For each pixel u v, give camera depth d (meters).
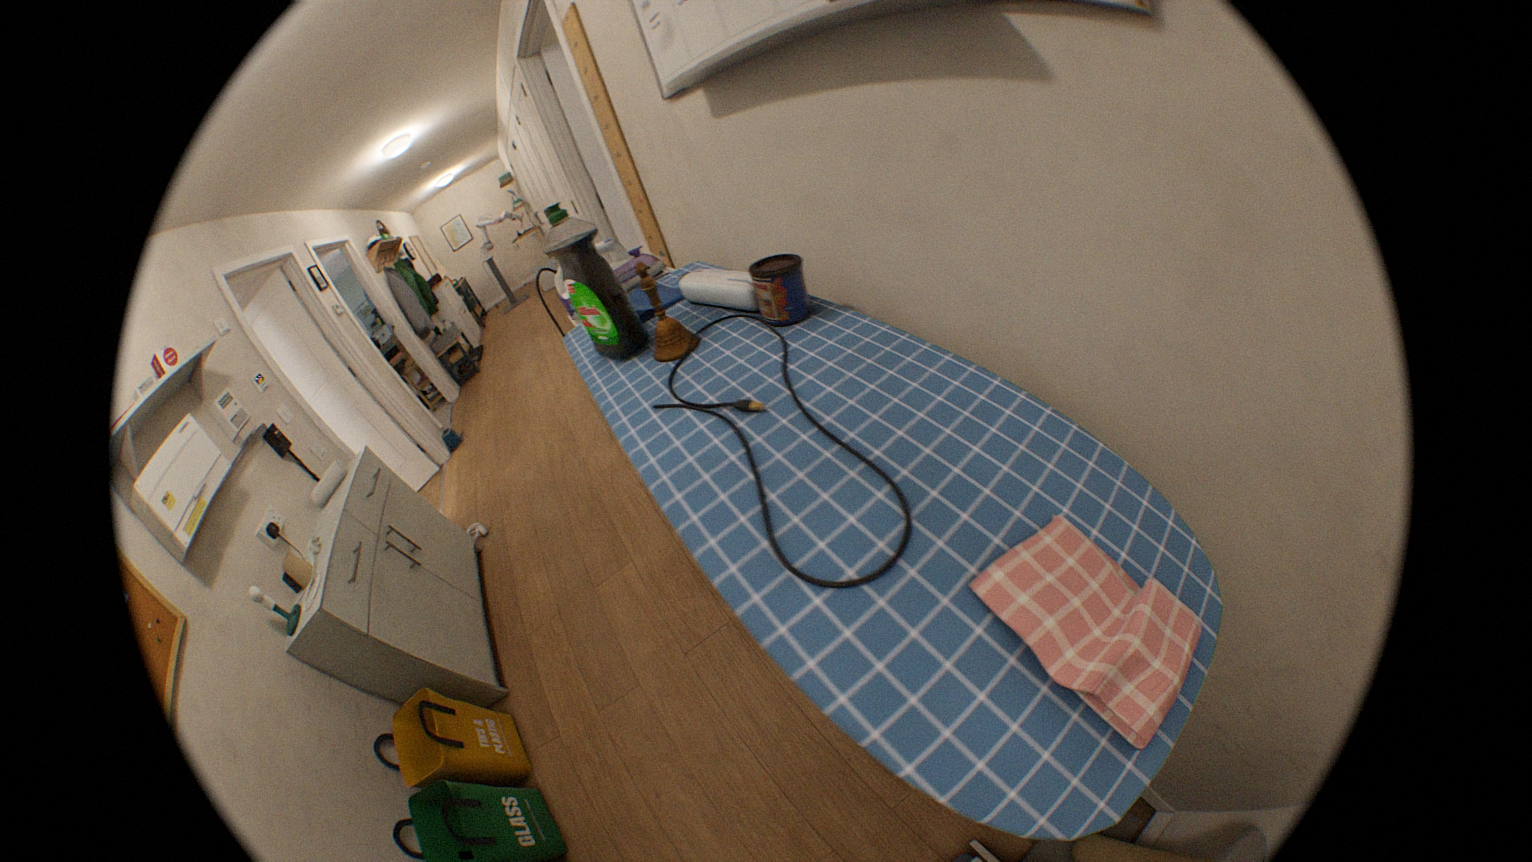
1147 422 0.257
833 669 0.233
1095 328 0.266
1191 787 0.225
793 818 0.703
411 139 1.349
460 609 1.119
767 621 0.268
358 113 0.621
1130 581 0.196
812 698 0.225
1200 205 0.108
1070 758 0.140
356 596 0.635
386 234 2.107
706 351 0.534
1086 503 0.252
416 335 2.598
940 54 0.195
